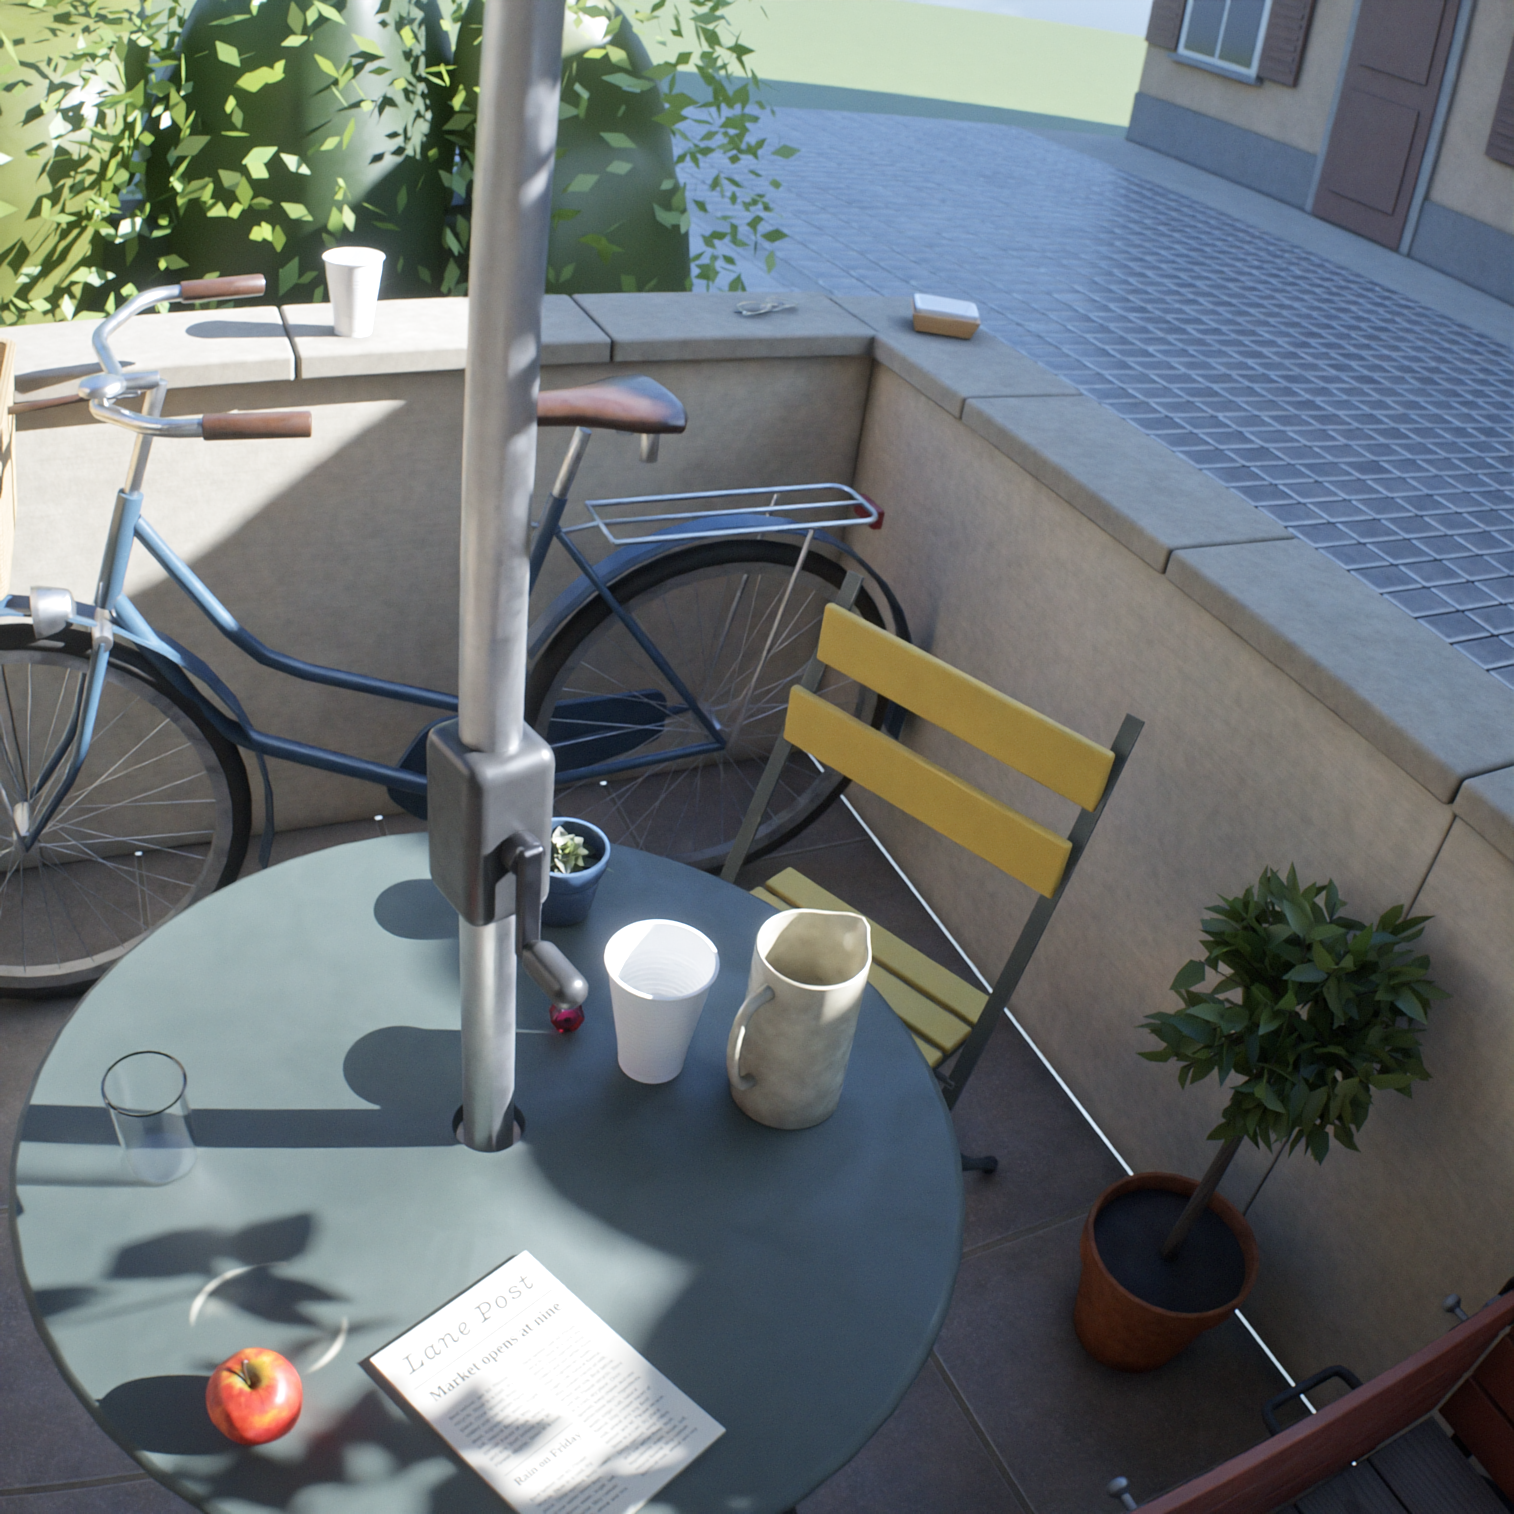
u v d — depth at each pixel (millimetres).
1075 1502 1538
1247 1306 1789
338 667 2317
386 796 2504
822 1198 1081
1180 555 1751
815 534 2181
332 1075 1118
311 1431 840
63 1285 895
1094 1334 1702
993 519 2169
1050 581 2052
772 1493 853
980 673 2258
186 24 2986
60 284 2873
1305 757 1616
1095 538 1941
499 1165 1067
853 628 1661
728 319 2342
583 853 1310
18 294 2785
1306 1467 1126
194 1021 1142
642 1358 928
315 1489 803
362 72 2880
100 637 1699
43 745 2146
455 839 895
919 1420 1629
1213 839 1786
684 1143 1112
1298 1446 1040
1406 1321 1510
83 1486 1358
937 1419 1632
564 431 2261
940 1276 1027
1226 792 1753
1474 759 1405
